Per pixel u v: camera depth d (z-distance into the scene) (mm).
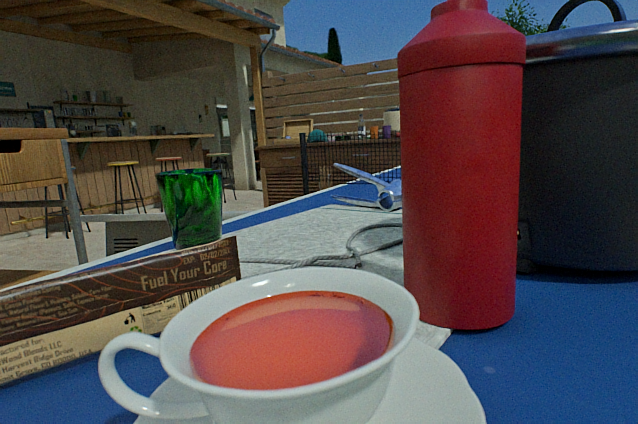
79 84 7366
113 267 260
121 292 261
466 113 235
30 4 5770
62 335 244
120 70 8087
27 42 6588
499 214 248
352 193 954
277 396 115
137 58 8293
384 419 174
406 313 159
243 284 203
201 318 180
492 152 239
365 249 445
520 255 357
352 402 133
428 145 249
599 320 273
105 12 5895
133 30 7244
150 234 1905
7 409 217
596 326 265
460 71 231
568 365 225
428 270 265
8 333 228
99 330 255
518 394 203
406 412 175
